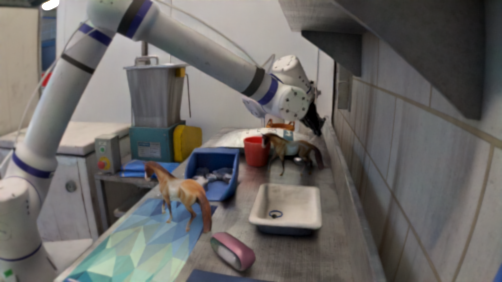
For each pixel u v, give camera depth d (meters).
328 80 1.927
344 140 1.476
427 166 0.455
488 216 0.259
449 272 0.327
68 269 0.556
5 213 0.587
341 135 1.597
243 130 1.427
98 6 0.636
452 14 0.266
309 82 1.097
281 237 0.736
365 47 0.995
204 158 1.101
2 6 3.537
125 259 0.619
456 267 0.311
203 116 2.121
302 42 1.888
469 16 0.262
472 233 0.288
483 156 0.282
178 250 0.669
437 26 0.274
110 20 0.665
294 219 0.814
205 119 2.124
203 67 0.805
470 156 0.314
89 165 1.505
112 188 1.738
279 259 0.649
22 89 1.843
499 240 0.230
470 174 0.311
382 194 0.725
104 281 0.539
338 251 0.673
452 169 0.362
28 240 0.647
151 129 1.530
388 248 0.620
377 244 0.715
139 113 1.548
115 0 0.641
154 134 1.534
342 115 1.591
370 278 0.444
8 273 0.612
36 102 2.013
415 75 0.519
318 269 0.611
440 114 0.410
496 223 0.241
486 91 0.275
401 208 0.569
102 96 2.205
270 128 1.415
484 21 0.259
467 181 0.317
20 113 1.851
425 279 0.399
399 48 0.289
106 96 2.200
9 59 1.663
